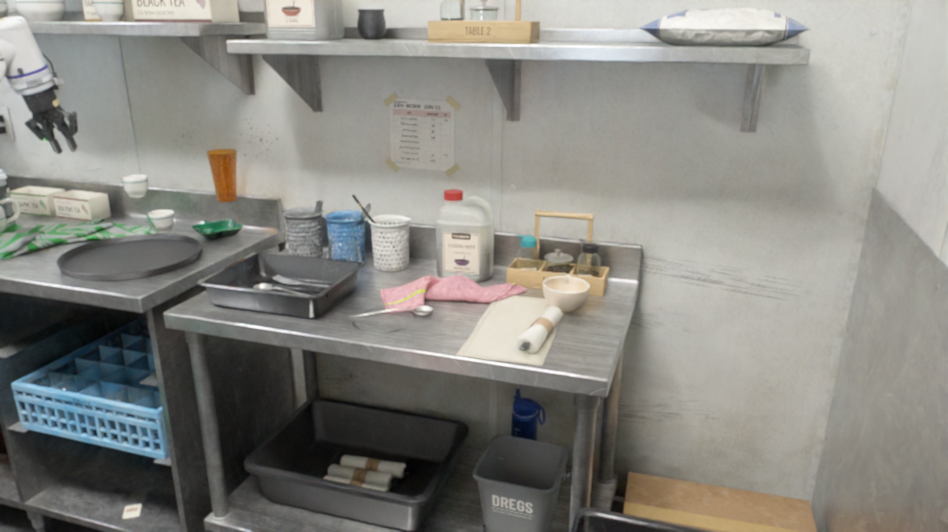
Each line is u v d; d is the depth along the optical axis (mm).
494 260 1985
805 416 1883
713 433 1980
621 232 1881
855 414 1574
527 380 1424
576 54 1503
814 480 1929
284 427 2077
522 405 1966
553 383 1408
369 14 1792
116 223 2247
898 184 1453
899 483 1220
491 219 1847
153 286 1725
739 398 1924
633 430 2055
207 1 1815
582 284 1708
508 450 1940
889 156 1550
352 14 1922
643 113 1767
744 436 1955
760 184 1734
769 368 1872
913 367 1216
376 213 2093
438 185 2002
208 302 1736
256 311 1684
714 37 1448
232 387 2056
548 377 1407
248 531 1849
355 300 1752
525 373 1421
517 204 1947
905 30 1525
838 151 1658
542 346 1505
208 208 2237
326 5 1747
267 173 2167
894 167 1498
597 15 1728
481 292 1741
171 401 1815
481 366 1447
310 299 1606
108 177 2367
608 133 1810
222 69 1963
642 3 1688
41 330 2109
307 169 2119
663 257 1867
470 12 1821
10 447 2057
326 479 1843
